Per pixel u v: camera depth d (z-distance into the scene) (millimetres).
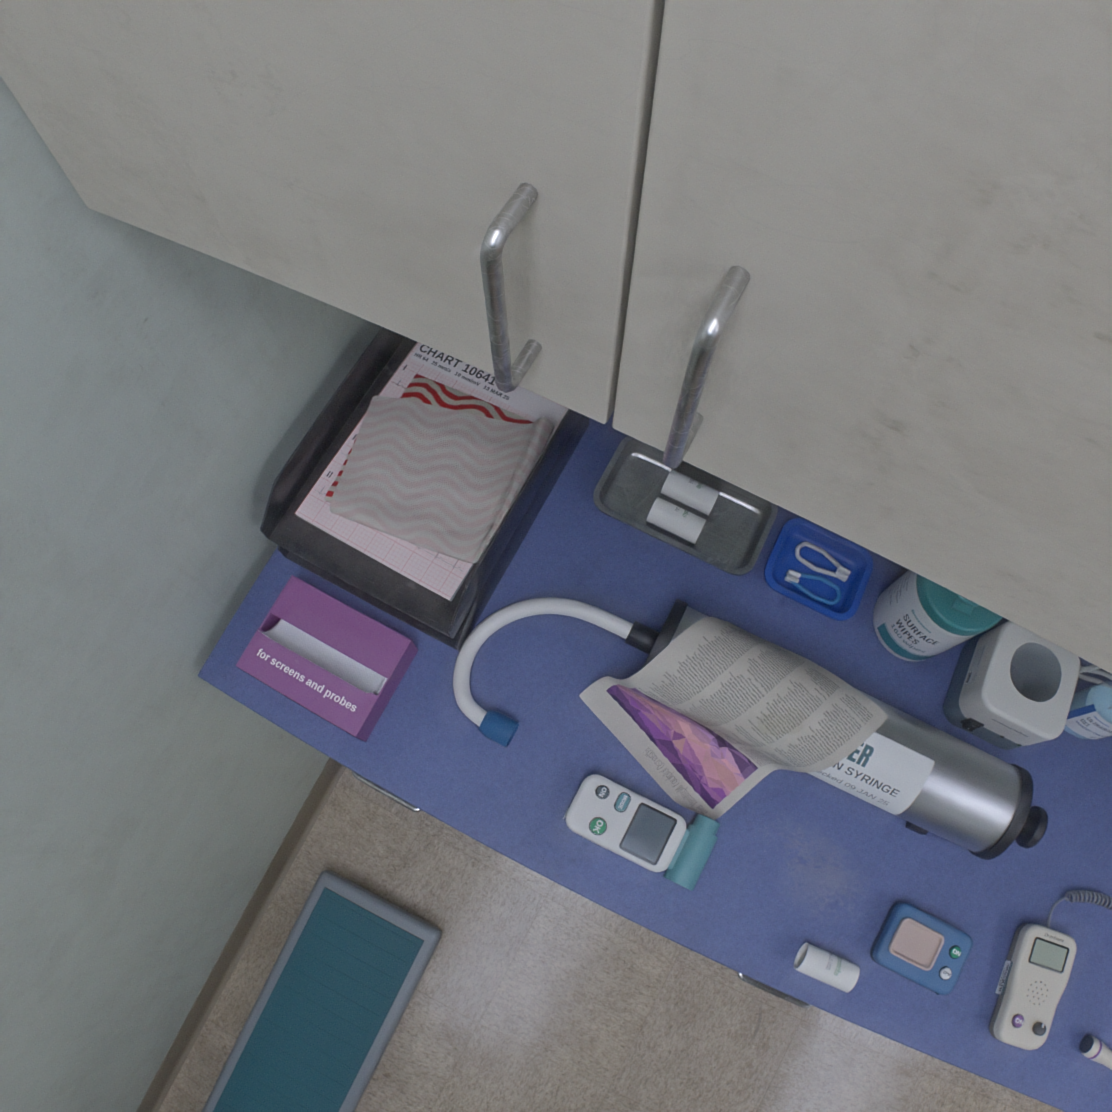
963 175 192
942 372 262
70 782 796
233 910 1472
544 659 947
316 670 890
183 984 1368
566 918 1632
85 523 666
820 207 228
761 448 364
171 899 1173
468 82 247
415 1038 1543
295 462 903
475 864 1669
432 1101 1498
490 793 896
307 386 928
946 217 207
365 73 263
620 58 212
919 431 296
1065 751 906
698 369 277
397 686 935
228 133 332
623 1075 1520
